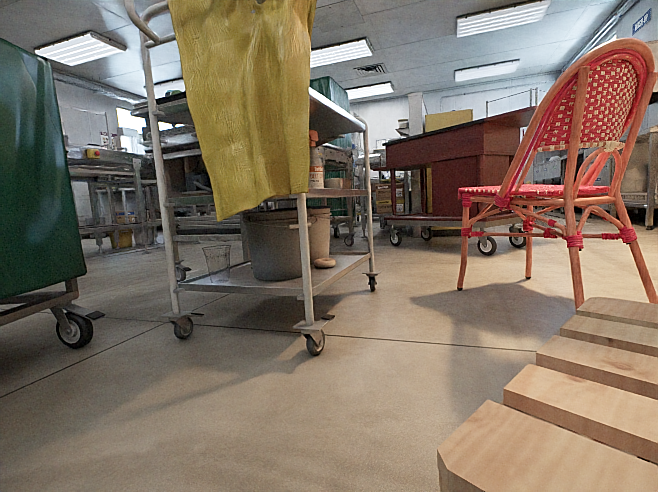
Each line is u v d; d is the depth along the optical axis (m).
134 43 5.220
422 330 1.107
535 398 0.481
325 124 1.316
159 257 3.236
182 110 1.032
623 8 4.880
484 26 5.168
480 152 2.271
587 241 2.672
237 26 0.889
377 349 0.988
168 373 0.919
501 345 0.966
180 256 3.218
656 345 0.615
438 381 0.799
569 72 1.002
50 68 1.068
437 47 6.009
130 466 0.590
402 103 8.740
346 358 0.943
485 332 1.062
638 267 1.167
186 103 1.022
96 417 0.739
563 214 5.437
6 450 0.650
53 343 1.188
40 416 0.755
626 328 0.695
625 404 0.456
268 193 0.869
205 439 0.647
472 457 0.381
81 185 6.354
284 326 1.218
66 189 1.099
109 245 4.794
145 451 0.625
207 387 0.835
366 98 8.807
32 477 0.578
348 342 1.049
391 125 8.902
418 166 2.944
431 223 2.667
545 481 0.344
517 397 0.497
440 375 0.825
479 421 0.440
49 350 1.128
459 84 8.126
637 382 0.511
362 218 3.801
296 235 1.135
